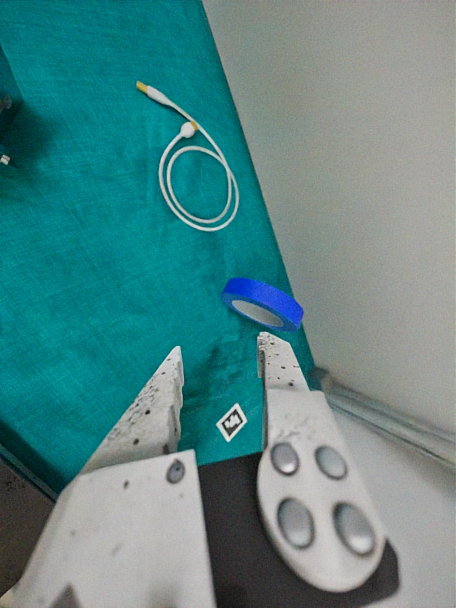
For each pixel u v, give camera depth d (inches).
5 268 7.22
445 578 8.46
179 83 10.26
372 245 10.17
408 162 7.78
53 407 8.21
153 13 9.38
